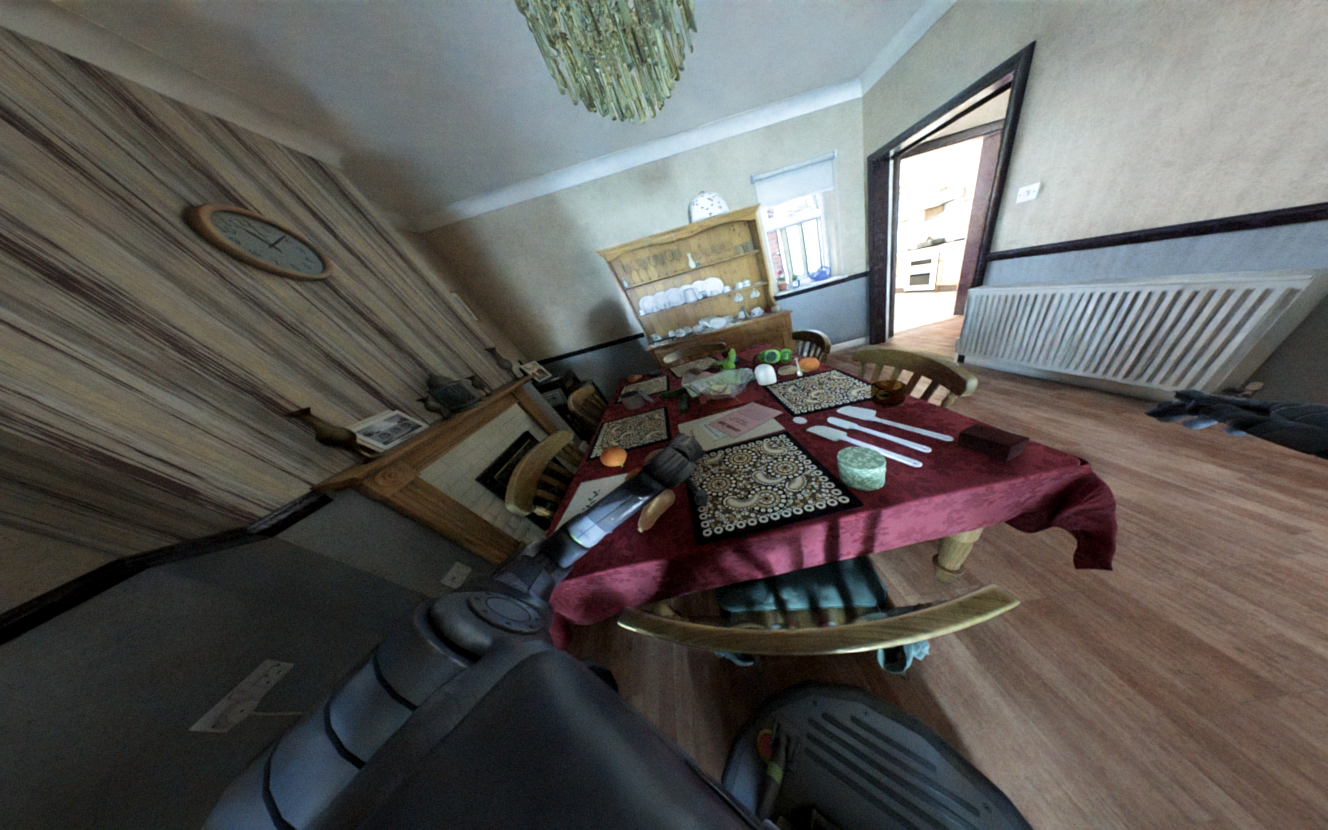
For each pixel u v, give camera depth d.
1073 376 1.502
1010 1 1.173
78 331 0.557
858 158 2.118
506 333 2.598
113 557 0.658
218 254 0.792
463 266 2.263
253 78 0.915
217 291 0.759
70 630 0.590
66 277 0.570
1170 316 1.066
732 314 2.674
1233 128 0.880
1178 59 0.912
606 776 0.072
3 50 0.615
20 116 0.599
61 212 0.596
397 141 1.319
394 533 0.892
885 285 2.581
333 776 0.105
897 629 0.264
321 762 0.107
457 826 0.068
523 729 0.083
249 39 0.818
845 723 0.513
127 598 0.653
